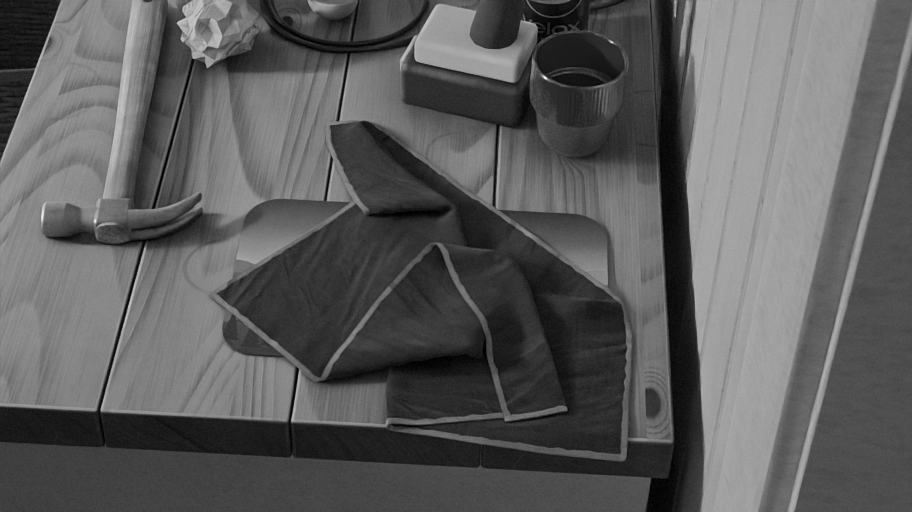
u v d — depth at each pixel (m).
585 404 1.245
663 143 1.657
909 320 0.773
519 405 1.240
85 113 1.478
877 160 0.715
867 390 0.807
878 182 0.718
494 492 1.303
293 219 1.382
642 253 1.364
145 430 1.244
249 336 1.286
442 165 1.437
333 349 1.276
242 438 1.244
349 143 1.444
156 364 1.267
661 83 1.711
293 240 1.362
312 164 1.435
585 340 1.288
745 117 1.120
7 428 1.251
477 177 1.427
